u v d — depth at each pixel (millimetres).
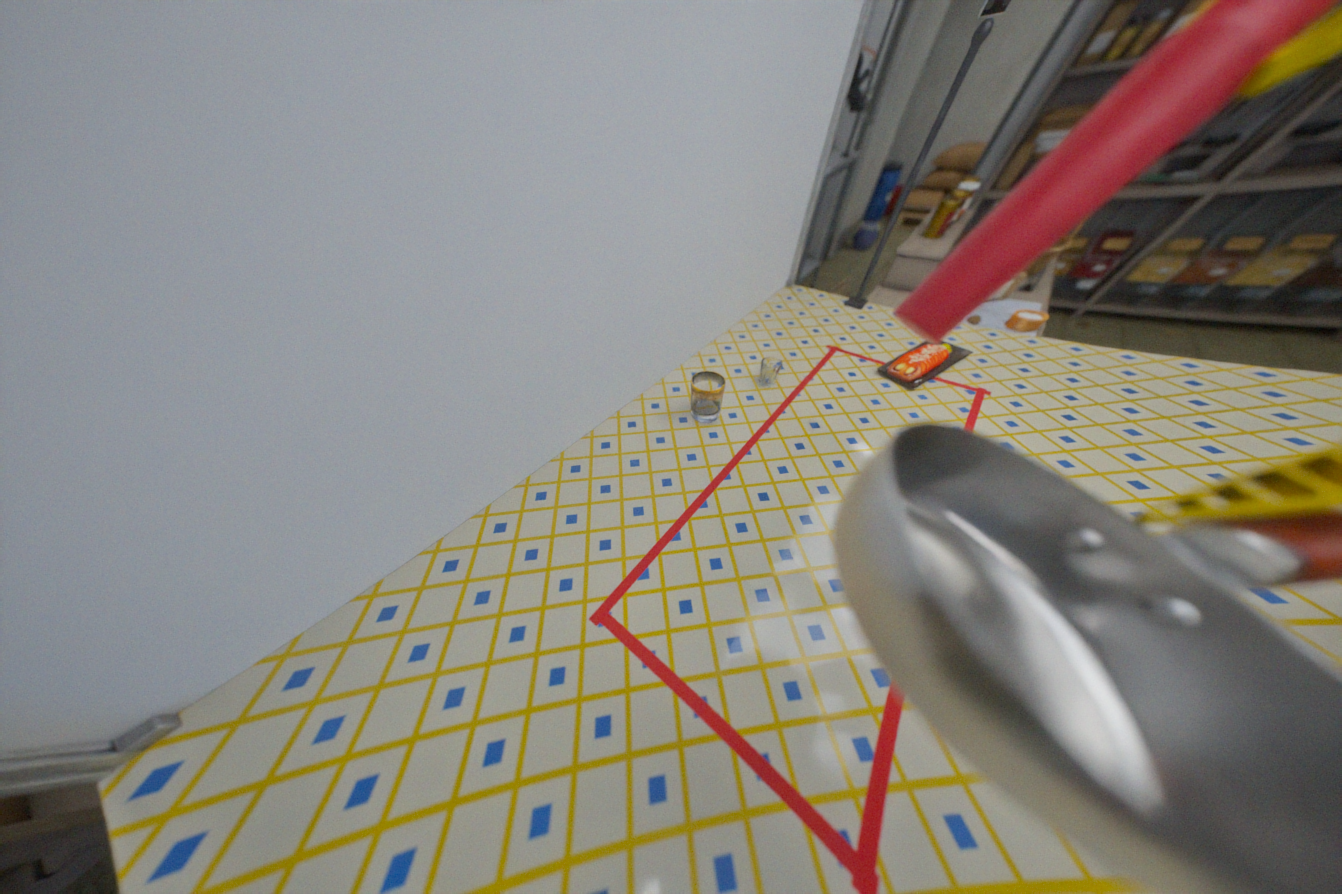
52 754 369
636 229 576
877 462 173
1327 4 229
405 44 317
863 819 357
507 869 335
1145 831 102
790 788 367
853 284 3481
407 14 314
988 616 214
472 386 472
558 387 594
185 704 419
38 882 864
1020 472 233
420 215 358
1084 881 350
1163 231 2543
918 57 3277
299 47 285
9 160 244
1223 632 195
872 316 1083
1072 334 2758
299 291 322
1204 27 234
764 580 510
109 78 250
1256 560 201
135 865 357
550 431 627
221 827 365
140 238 271
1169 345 2610
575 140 443
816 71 802
